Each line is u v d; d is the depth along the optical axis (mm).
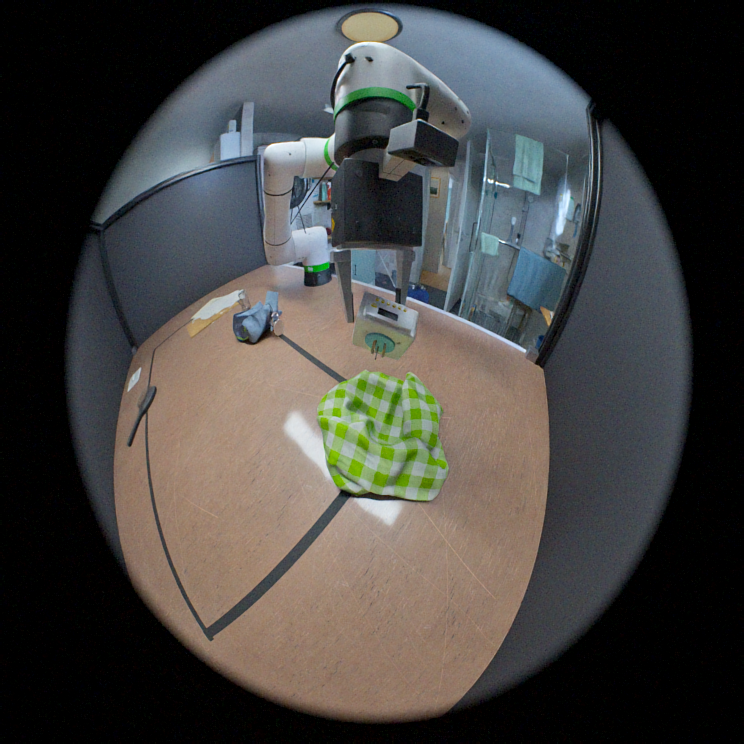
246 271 1136
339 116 102
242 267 1093
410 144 80
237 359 465
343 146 120
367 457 253
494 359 503
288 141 1249
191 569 91
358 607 136
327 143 316
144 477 149
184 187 420
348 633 104
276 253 630
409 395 339
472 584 148
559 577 72
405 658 71
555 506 178
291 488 254
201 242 729
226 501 210
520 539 180
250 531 188
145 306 496
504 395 405
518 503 226
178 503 164
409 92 83
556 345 414
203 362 448
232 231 896
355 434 259
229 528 179
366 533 217
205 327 602
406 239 180
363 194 141
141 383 335
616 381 127
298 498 244
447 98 102
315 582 157
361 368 459
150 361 429
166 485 174
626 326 110
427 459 254
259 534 189
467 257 2482
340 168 130
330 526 221
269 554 171
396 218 166
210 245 799
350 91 78
